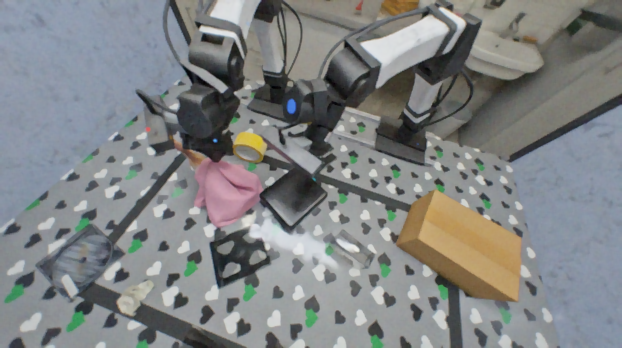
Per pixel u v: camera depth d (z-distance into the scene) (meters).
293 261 0.524
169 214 0.555
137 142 0.665
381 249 0.563
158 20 0.689
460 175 0.730
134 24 0.625
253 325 0.448
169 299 0.457
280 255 0.529
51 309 0.428
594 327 0.443
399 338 0.462
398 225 0.605
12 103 0.450
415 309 0.496
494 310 0.512
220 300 0.465
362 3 1.296
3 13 0.403
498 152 1.656
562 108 1.242
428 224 0.491
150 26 0.671
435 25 0.326
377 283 0.517
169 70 0.789
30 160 0.506
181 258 0.502
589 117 0.570
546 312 0.522
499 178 0.741
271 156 0.690
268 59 0.591
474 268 0.447
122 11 0.586
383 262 0.546
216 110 0.320
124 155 0.635
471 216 0.515
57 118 0.528
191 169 0.633
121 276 0.470
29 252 0.477
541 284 0.558
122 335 0.418
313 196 0.574
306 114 0.311
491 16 1.379
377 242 0.572
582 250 0.503
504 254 0.470
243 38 0.343
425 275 0.539
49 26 0.465
